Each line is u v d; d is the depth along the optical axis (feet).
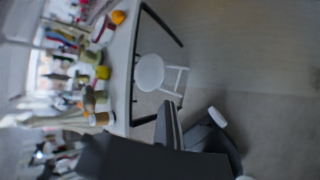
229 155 1.835
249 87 2.126
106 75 1.331
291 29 1.237
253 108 2.025
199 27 2.990
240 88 2.270
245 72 2.199
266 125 1.754
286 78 1.486
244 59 2.212
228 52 2.475
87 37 6.723
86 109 1.106
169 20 3.712
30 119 2.302
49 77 5.688
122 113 1.181
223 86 2.546
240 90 2.267
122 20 1.290
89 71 2.120
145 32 4.478
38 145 1.910
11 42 3.559
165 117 0.280
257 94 1.986
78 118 4.202
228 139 1.915
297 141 1.065
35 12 9.434
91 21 12.437
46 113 9.419
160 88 2.312
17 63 8.270
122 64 1.238
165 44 3.762
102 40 1.436
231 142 1.898
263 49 1.873
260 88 1.944
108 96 1.417
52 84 27.906
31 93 16.849
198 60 3.002
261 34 1.867
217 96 2.629
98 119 1.050
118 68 1.289
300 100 1.183
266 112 1.798
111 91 1.367
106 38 1.442
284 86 1.522
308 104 0.996
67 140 5.963
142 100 4.294
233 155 1.779
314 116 0.809
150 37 4.257
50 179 0.616
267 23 1.705
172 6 3.659
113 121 1.211
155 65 2.131
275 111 1.643
